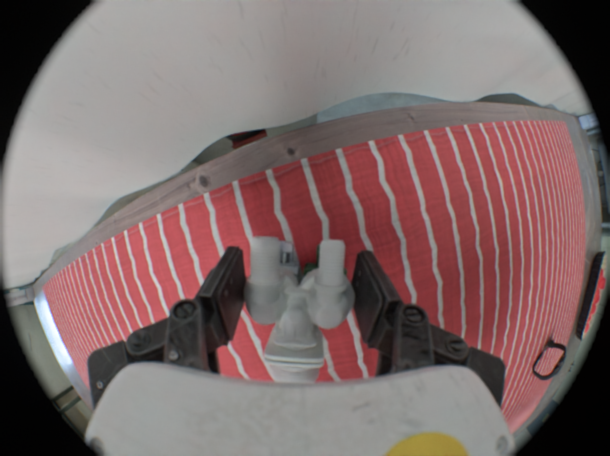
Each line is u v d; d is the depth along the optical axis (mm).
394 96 849
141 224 143
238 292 90
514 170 130
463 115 133
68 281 151
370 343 76
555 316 129
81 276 148
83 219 123
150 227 142
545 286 130
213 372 56
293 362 79
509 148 130
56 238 105
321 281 83
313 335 88
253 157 139
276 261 84
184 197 142
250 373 143
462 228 135
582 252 123
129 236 143
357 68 98
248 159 140
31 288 161
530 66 58
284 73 81
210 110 101
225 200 138
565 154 122
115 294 146
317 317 81
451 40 63
